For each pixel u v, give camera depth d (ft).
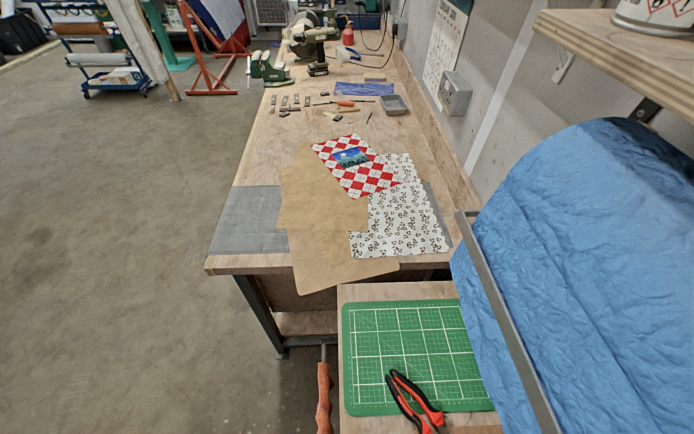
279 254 2.463
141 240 6.177
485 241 1.209
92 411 4.079
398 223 2.697
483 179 2.426
